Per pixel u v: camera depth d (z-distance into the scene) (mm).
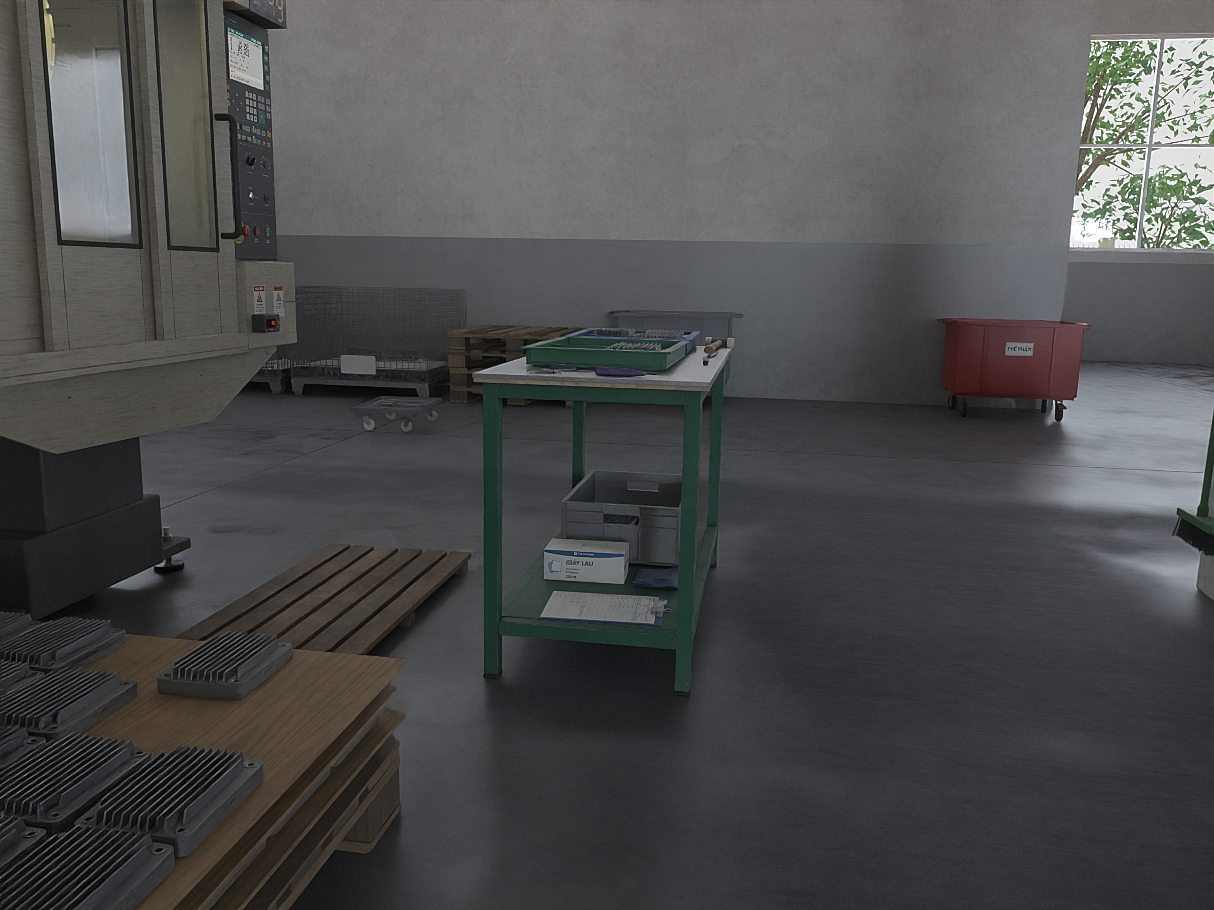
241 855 1315
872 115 8007
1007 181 7921
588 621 2505
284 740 1524
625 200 8469
